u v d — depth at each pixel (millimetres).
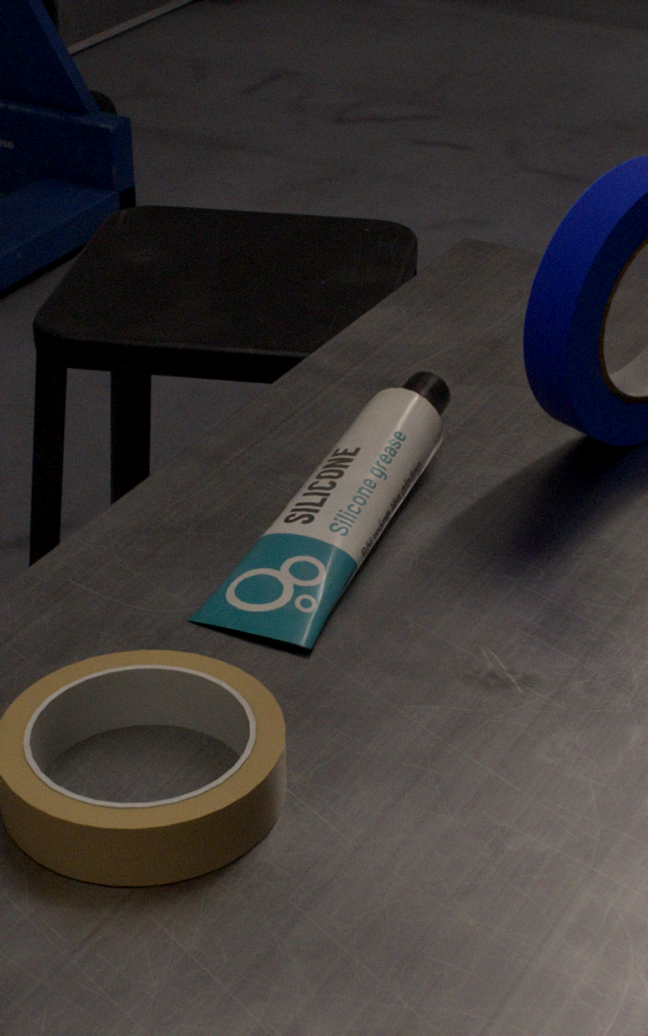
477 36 4263
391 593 726
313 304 1460
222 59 4124
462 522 772
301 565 719
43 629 706
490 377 885
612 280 768
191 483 800
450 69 4057
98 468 2564
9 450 2608
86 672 642
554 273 766
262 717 620
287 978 551
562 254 764
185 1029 534
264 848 600
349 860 595
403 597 724
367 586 731
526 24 4335
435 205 3383
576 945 562
